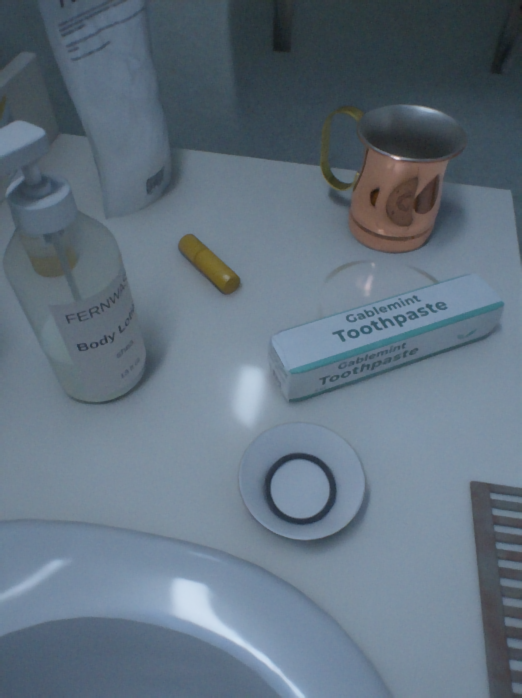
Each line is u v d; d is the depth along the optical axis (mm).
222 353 427
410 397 403
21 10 566
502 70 622
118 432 381
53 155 601
